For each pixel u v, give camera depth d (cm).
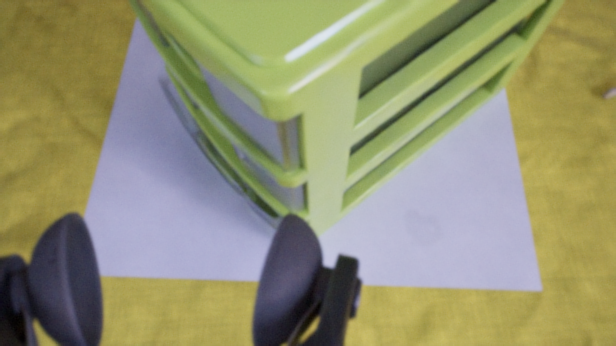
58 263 10.3
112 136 30.8
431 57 17.9
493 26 18.5
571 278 25.8
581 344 24.3
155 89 32.4
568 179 28.5
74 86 32.8
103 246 27.5
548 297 25.4
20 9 36.3
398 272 26.2
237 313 25.6
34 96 32.5
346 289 10.8
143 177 29.4
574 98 31.0
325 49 11.7
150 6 13.5
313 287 11.4
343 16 11.8
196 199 28.6
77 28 35.2
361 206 28.1
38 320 10.6
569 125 30.1
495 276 26.0
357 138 17.5
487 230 27.2
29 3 36.5
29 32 35.2
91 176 29.6
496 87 29.1
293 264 10.9
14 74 33.4
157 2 12.7
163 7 12.6
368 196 27.9
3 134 31.2
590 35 33.4
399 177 28.8
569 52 32.7
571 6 34.6
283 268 10.7
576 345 24.3
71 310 10.3
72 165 30.0
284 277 10.7
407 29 12.9
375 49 12.5
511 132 30.0
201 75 16.2
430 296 25.6
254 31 11.7
